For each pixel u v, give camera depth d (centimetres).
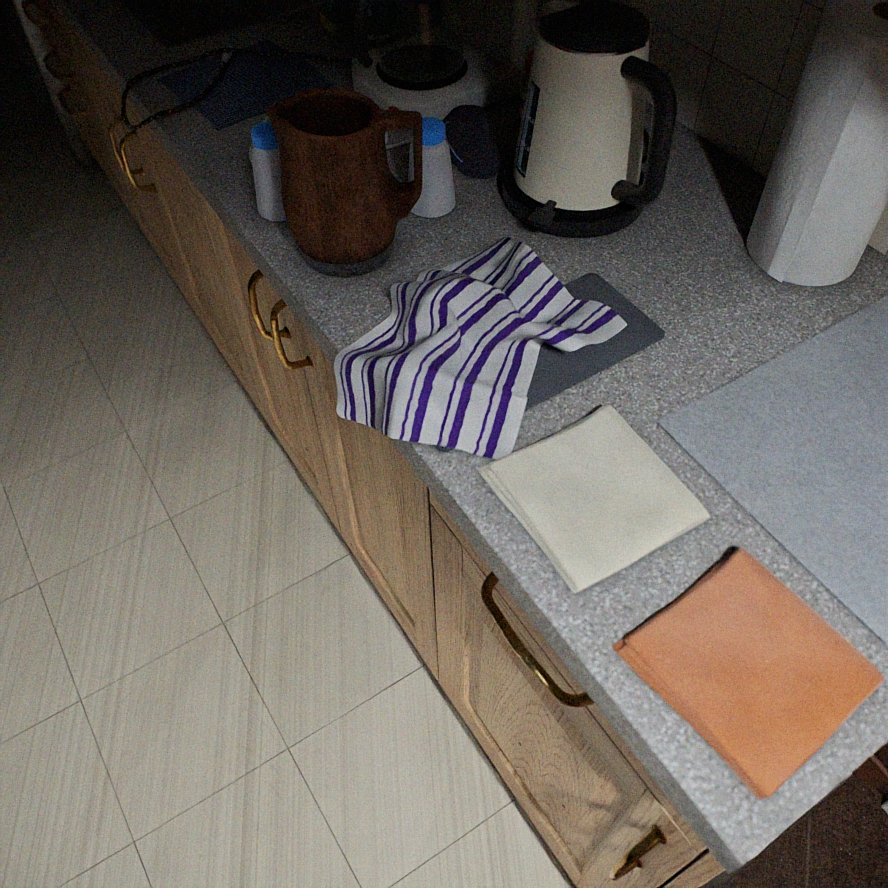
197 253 157.9
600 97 83.6
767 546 68.8
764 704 59.7
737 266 91.8
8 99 297.6
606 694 61.4
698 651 62.4
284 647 160.1
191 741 148.6
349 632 161.9
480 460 75.0
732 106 101.9
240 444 192.4
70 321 220.3
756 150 101.8
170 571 171.1
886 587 65.8
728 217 97.5
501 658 98.2
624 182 91.0
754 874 133.1
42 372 208.4
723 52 99.2
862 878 132.2
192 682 155.7
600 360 82.3
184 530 177.5
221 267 141.7
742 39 95.9
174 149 111.1
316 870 134.8
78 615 164.9
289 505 181.3
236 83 119.6
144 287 228.5
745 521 70.4
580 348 83.4
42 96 264.4
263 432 194.6
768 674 61.1
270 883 133.6
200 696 154.0
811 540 68.7
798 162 80.5
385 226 87.3
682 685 60.5
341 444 124.8
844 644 61.9
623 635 64.0
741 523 70.3
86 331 217.6
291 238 96.1
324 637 161.3
